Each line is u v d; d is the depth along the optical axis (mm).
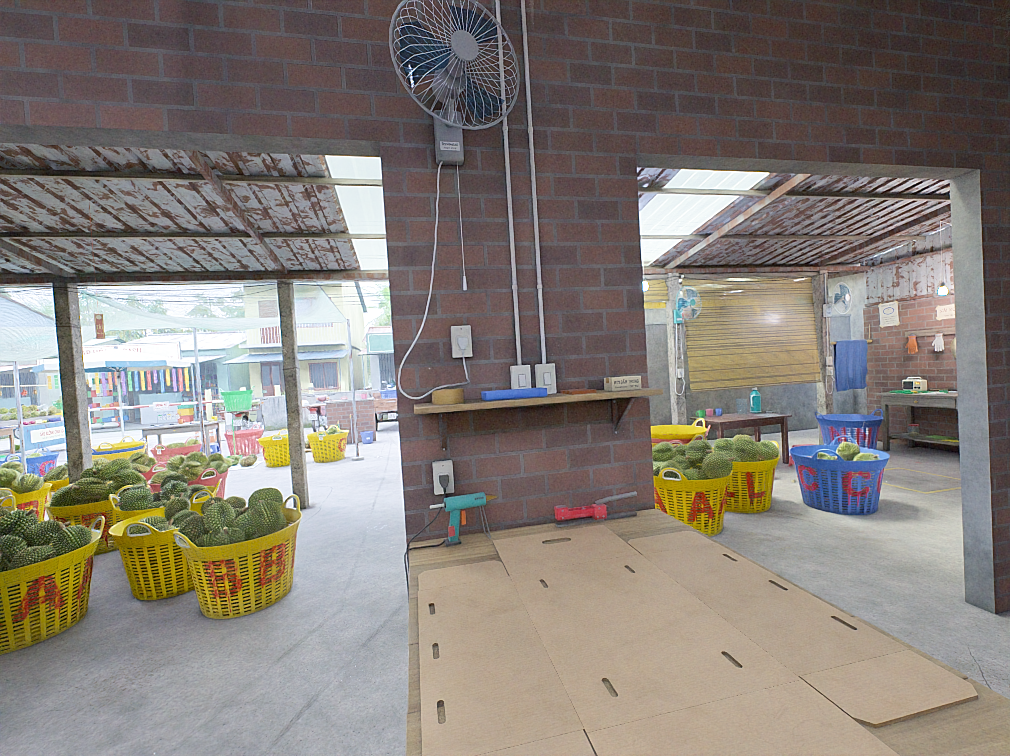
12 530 2593
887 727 676
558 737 686
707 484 3236
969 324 2201
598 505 1641
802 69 1905
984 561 2204
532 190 1644
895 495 3997
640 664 840
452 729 714
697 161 1854
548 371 1643
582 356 1707
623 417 1663
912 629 2101
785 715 701
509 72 1634
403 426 1568
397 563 3201
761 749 643
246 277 4604
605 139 1717
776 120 1880
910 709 698
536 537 1501
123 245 4032
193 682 2040
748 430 7383
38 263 3994
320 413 11169
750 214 4318
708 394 7215
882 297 6210
